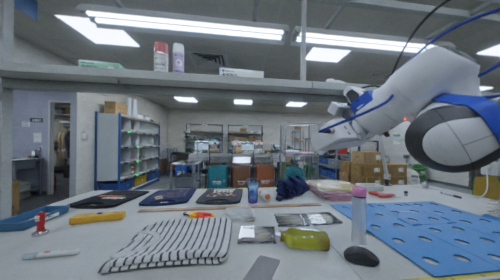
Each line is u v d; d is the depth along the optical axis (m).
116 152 3.800
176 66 0.857
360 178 4.363
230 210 0.959
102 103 3.930
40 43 2.590
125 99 4.713
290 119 8.187
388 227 0.798
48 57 2.816
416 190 1.492
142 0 1.774
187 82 0.823
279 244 0.666
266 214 0.945
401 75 0.333
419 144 0.274
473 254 0.608
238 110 7.732
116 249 0.621
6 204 0.814
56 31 2.299
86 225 0.794
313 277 0.504
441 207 1.066
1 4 0.792
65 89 0.826
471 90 0.295
